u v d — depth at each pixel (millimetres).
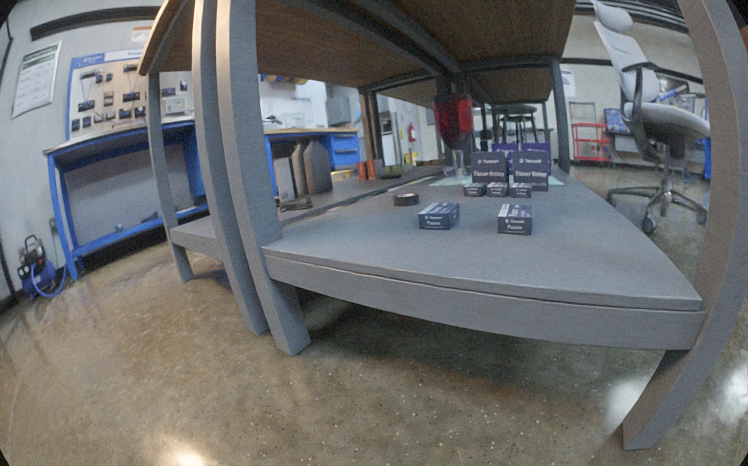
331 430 276
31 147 617
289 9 571
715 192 74
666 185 681
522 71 1304
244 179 332
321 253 304
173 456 197
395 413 296
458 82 1293
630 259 169
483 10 637
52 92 651
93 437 155
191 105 1846
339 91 6629
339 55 1040
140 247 1626
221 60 286
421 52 1082
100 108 1099
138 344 438
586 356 299
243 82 302
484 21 722
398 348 425
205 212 2290
